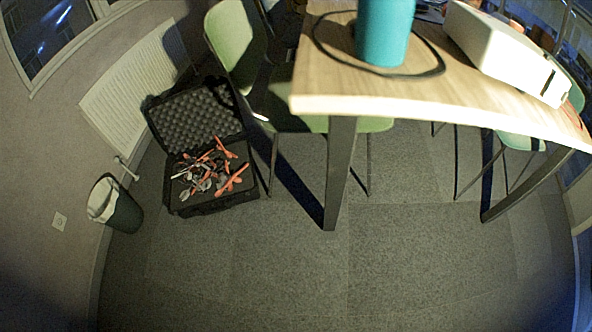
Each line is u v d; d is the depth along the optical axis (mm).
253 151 1162
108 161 949
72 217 654
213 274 811
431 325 588
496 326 473
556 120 192
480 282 630
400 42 225
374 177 1002
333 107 251
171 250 879
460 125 1142
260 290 766
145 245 896
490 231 749
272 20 832
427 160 1023
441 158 1020
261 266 823
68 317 418
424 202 898
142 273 809
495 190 861
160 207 1017
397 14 190
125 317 663
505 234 716
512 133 520
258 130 1248
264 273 806
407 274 734
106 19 697
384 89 238
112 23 735
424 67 267
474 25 218
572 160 798
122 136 976
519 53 169
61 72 495
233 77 469
